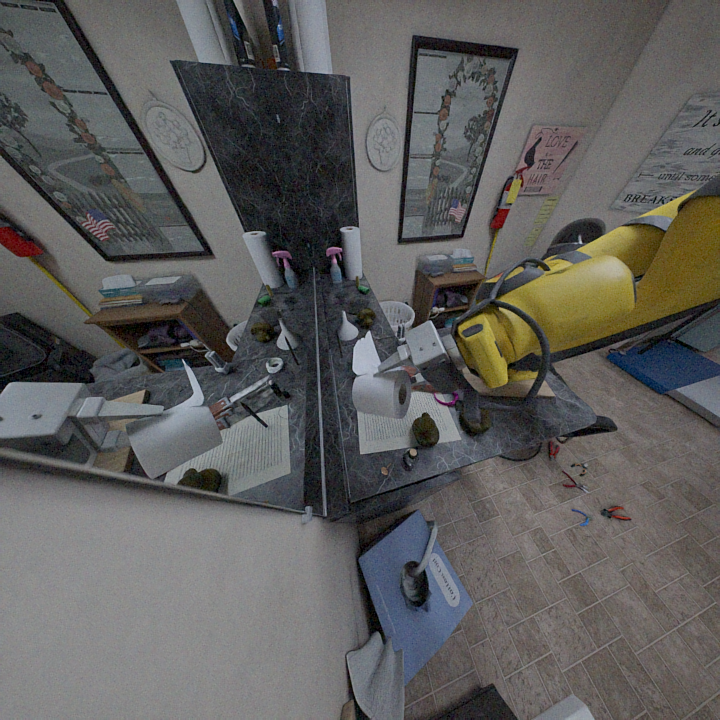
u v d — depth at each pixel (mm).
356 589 627
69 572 65
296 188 972
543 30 1073
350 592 523
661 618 889
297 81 752
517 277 254
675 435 1480
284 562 208
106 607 72
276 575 188
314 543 314
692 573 986
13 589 55
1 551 54
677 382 1723
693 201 210
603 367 1962
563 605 914
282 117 804
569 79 1238
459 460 503
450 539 1072
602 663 809
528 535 1084
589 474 1295
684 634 859
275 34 677
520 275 253
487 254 2016
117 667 72
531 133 1370
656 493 1222
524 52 1111
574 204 1752
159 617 88
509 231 1892
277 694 156
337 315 967
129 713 73
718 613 899
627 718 730
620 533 1091
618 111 1387
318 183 979
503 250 2031
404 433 552
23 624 56
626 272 184
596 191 1639
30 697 54
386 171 1333
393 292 2058
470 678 785
